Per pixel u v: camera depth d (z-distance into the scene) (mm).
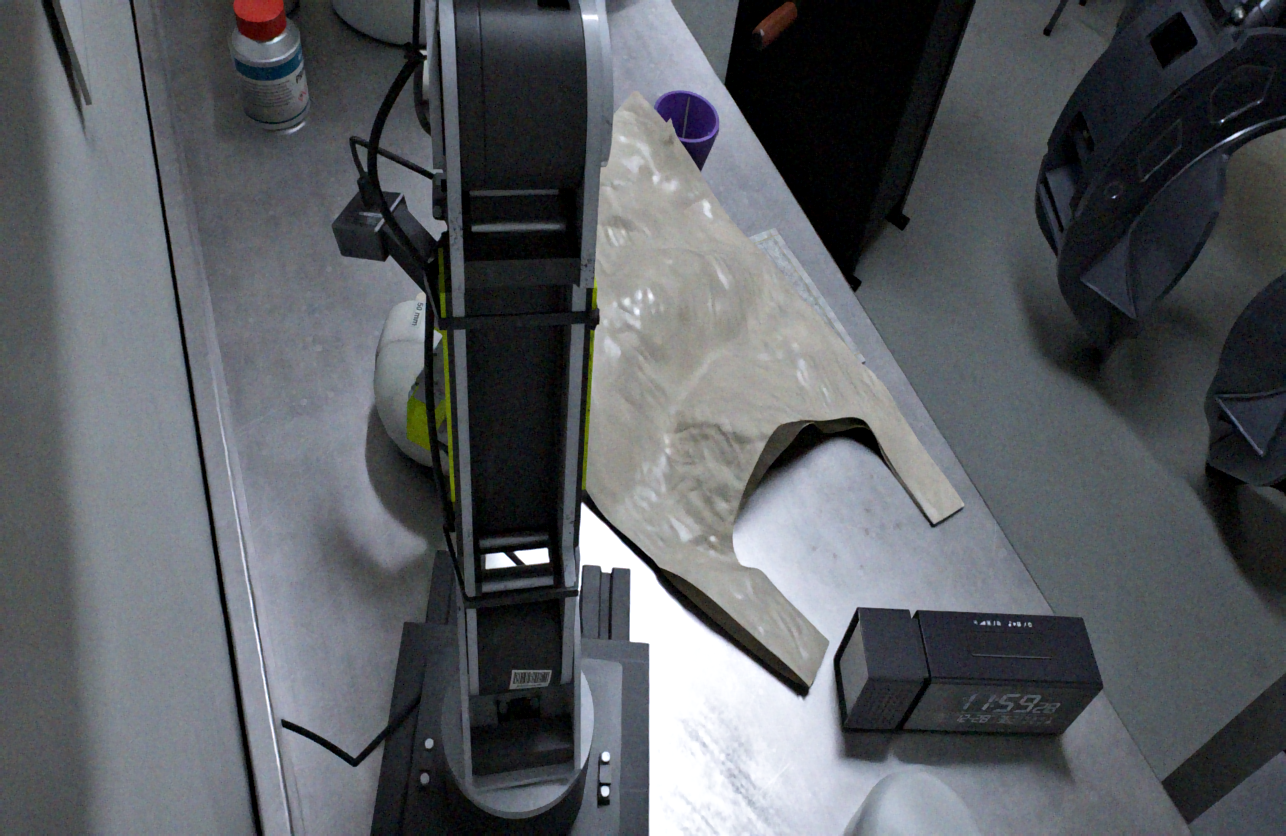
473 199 391
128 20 895
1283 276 1750
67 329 343
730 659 737
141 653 349
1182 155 1857
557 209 402
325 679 684
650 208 958
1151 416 2259
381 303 885
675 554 771
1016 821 698
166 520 474
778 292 951
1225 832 937
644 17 1206
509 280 361
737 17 2188
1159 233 1909
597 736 623
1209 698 1859
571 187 353
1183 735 1806
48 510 267
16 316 278
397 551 748
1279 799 965
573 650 506
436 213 611
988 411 2194
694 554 775
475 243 360
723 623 751
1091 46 3161
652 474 816
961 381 2234
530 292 423
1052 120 2888
